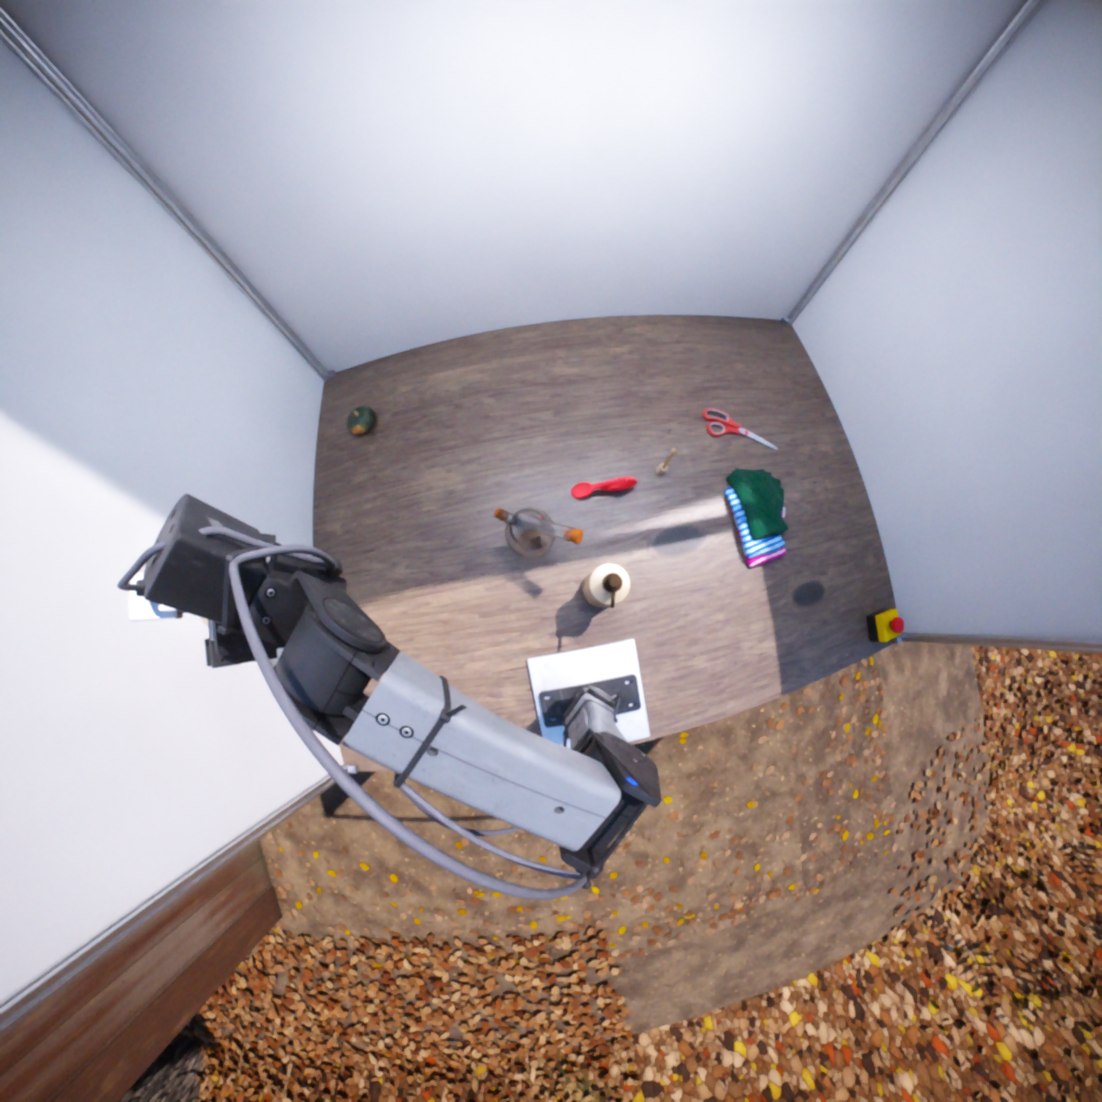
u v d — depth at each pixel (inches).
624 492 28.99
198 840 10.06
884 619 24.53
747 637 26.53
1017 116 8.48
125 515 10.58
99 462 9.43
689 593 27.32
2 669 5.54
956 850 51.63
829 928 47.62
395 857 50.53
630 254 25.03
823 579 27.49
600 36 9.67
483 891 49.39
